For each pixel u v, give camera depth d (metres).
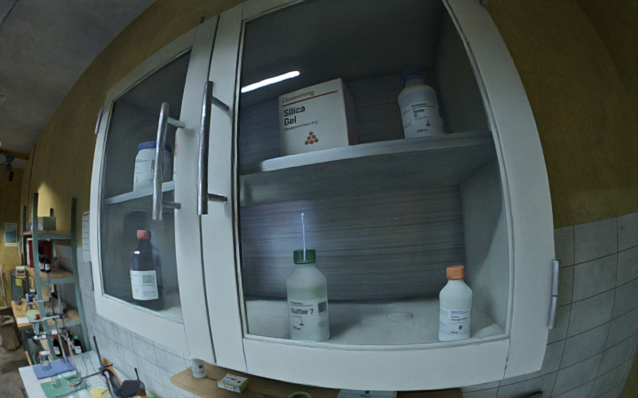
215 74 0.308
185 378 0.553
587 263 0.354
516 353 0.164
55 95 1.551
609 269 0.318
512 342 0.168
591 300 0.334
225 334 0.268
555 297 0.151
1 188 2.344
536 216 0.173
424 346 0.202
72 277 1.027
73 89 1.513
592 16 0.289
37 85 1.250
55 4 0.630
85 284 1.019
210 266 0.281
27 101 1.354
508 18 0.446
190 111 0.316
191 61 0.332
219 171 0.287
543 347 0.153
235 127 0.290
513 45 0.446
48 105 1.635
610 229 0.328
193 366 0.571
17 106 1.307
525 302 0.169
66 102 1.561
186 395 0.703
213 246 0.281
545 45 0.407
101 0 0.856
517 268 0.176
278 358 0.244
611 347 0.266
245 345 0.258
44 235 0.873
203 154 0.244
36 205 0.829
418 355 0.199
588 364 0.297
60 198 1.284
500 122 0.190
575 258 0.371
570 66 0.378
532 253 0.172
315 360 0.231
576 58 0.365
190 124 0.313
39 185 1.752
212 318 0.276
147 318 0.322
